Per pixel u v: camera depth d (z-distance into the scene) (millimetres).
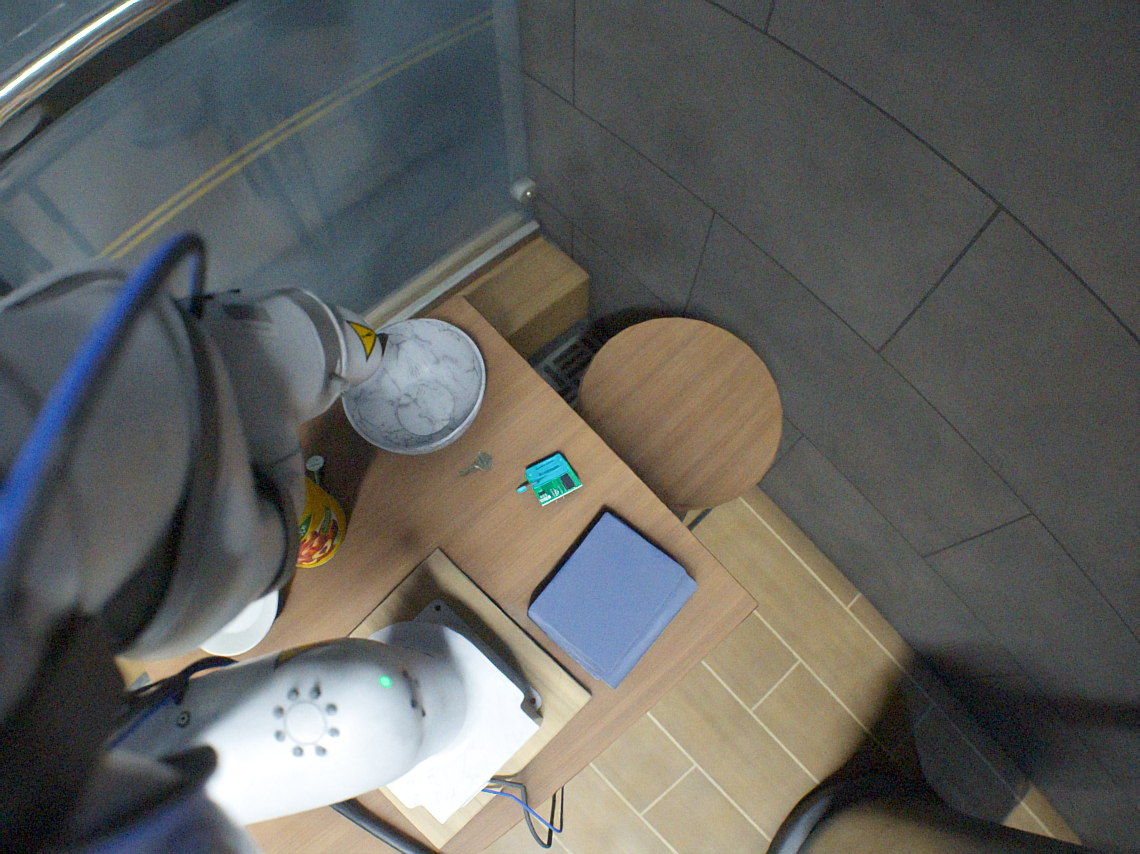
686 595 523
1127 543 567
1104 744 782
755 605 541
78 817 70
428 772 418
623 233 1086
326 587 549
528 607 543
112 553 112
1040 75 372
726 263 909
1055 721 878
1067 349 514
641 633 510
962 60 420
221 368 191
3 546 64
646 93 780
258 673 259
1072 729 844
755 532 1290
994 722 1069
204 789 91
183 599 160
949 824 756
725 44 618
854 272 709
